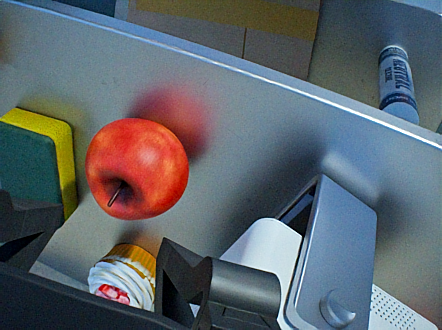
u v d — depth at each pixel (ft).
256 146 1.029
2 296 0.210
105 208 1.005
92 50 1.027
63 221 1.258
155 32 1.006
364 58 2.261
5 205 0.369
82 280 1.557
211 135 1.051
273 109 0.966
